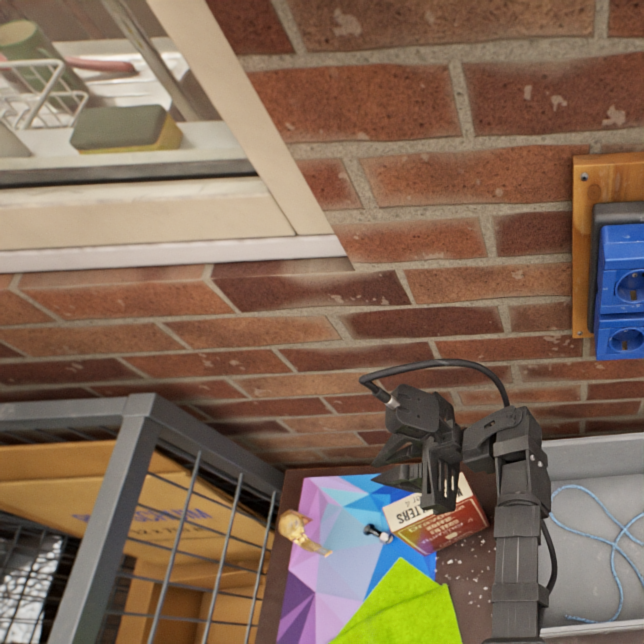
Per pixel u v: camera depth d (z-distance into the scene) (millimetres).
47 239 474
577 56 336
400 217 450
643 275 449
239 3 300
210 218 461
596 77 349
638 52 336
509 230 470
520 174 416
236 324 576
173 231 473
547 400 784
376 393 413
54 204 440
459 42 325
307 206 455
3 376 648
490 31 320
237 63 345
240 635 1106
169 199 441
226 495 904
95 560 564
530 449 471
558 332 621
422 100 357
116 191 443
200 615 1124
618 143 395
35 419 642
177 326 574
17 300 522
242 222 467
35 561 994
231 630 1110
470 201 438
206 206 449
